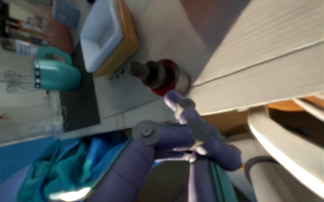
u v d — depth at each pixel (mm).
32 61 242
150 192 1241
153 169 1185
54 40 351
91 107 296
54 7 280
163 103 149
